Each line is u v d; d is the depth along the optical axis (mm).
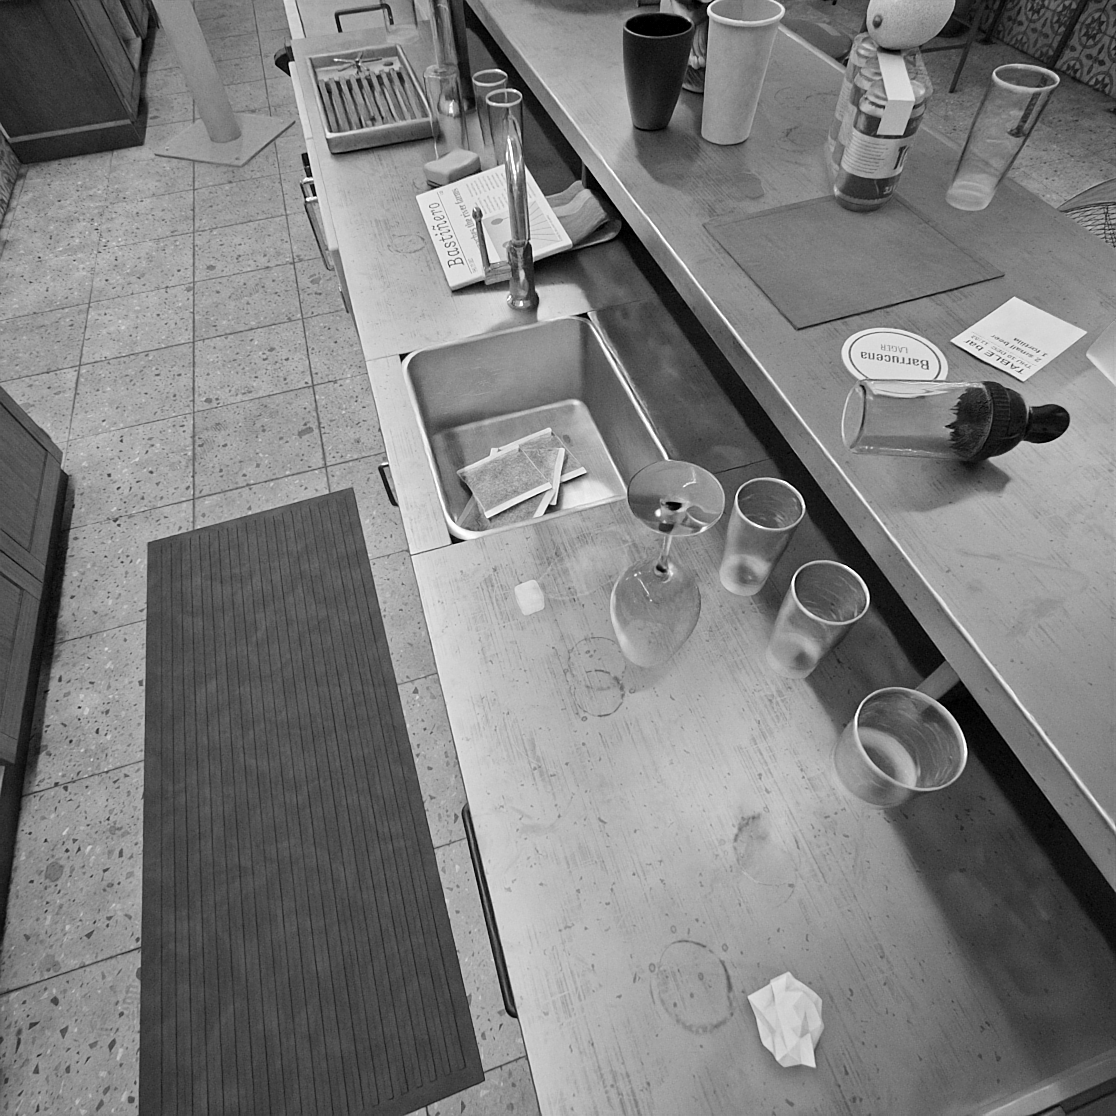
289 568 1814
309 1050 1201
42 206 3019
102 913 1345
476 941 1295
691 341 919
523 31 1122
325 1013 1234
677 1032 476
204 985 1265
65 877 1386
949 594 470
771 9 788
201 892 1358
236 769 1502
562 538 732
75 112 3162
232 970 1278
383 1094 1163
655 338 925
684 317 950
